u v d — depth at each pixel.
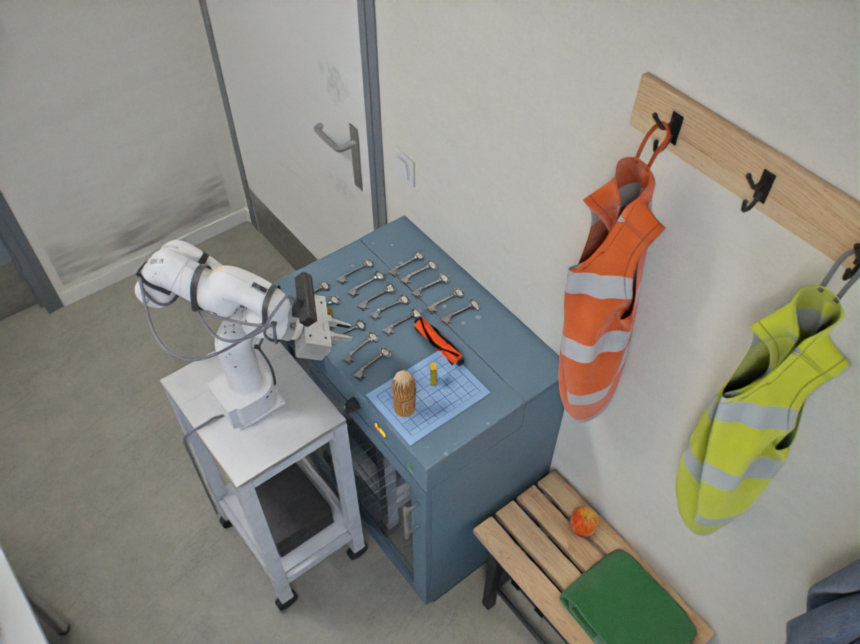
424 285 2.142
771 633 1.854
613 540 2.194
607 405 1.855
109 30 2.680
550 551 2.173
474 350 2.007
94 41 2.672
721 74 1.208
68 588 2.551
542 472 2.347
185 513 2.716
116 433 2.909
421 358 1.990
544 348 2.014
